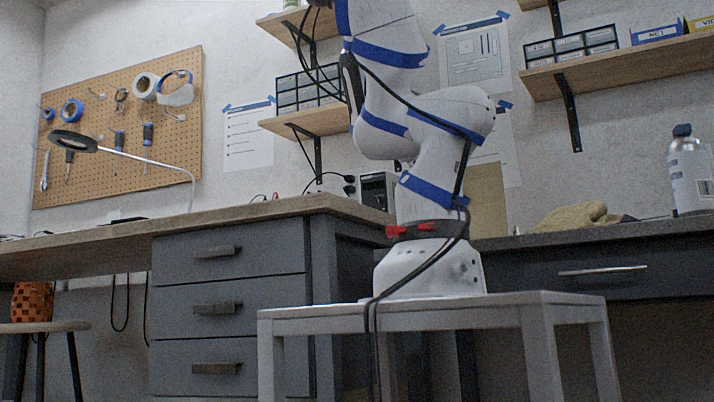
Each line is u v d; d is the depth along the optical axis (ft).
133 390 7.270
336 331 2.815
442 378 5.623
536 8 5.959
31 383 8.087
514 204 5.656
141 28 8.578
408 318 2.635
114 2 8.972
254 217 4.341
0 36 8.927
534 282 3.997
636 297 3.705
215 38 7.875
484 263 4.174
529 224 5.555
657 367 4.859
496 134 5.875
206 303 4.514
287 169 6.920
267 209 4.300
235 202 7.162
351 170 6.514
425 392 4.229
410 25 3.224
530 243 3.917
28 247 5.398
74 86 8.876
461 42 6.251
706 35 4.542
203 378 4.385
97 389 7.534
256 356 4.221
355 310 2.777
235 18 7.786
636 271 3.695
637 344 4.957
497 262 4.135
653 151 5.206
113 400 7.379
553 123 5.647
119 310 7.644
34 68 9.337
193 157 7.518
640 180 5.205
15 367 7.971
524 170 5.679
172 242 4.792
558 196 5.489
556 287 3.928
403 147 3.423
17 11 9.250
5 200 8.555
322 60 7.016
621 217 4.199
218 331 4.412
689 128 3.775
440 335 5.716
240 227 4.518
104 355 7.600
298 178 6.825
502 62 6.001
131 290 7.622
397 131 3.376
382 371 3.897
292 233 4.298
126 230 4.890
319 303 4.138
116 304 7.689
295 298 4.176
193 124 7.635
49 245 5.276
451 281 2.958
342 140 6.664
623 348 4.997
